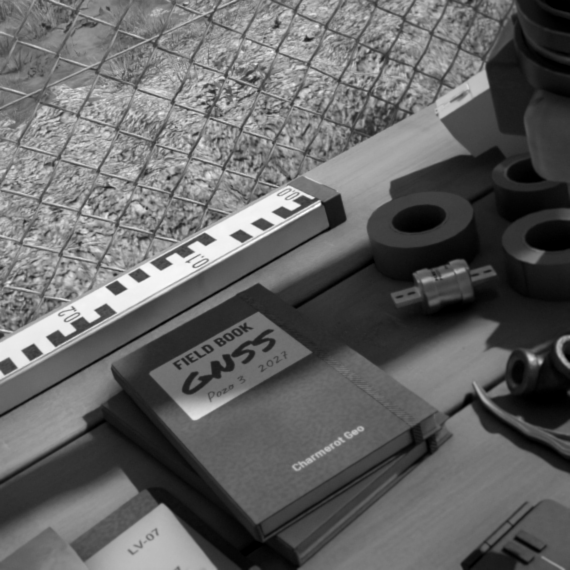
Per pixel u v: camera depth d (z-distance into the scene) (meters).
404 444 0.550
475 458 0.549
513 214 0.731
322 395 0.589
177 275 0.757
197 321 0.693
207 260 0.764
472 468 0.544
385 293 0.705
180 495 0.591
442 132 0.888
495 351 0.620
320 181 0.875
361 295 0.711
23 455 0.665
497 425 0.566
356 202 0.826
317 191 0.806
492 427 0.566
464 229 0.696
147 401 0.632
